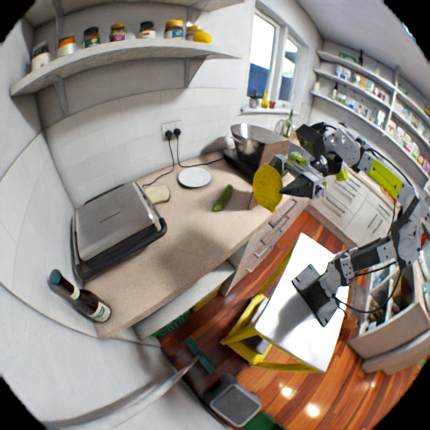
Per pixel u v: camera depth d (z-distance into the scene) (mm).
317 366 254
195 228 583
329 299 342
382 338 440
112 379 201
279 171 383
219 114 901
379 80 642
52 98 291
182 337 983
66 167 477
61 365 95
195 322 1077
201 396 660
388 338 379
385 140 1013
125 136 615
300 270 496
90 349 214
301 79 1314
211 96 786
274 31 802
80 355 165
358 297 840
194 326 1054
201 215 630
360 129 1297
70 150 459
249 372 796
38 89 203
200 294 785
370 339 557
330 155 313
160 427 158
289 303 414
